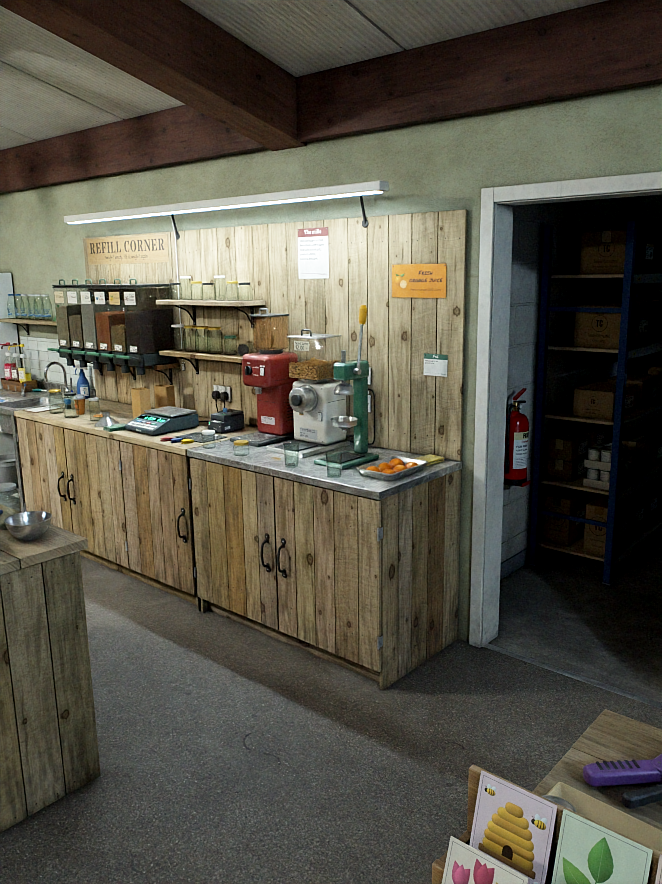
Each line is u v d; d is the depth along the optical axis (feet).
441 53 10.278
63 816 8.275
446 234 10.892
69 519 15.629
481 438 11.124
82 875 7.457
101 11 9.406
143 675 11.162
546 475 15.137
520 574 14.635
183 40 10.357
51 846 7.842
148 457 13.344
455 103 10.271
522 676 10.971
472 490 11.448
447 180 10.812
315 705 10.319
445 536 11.395
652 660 11.359
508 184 10.214
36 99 14.709
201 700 10.484
